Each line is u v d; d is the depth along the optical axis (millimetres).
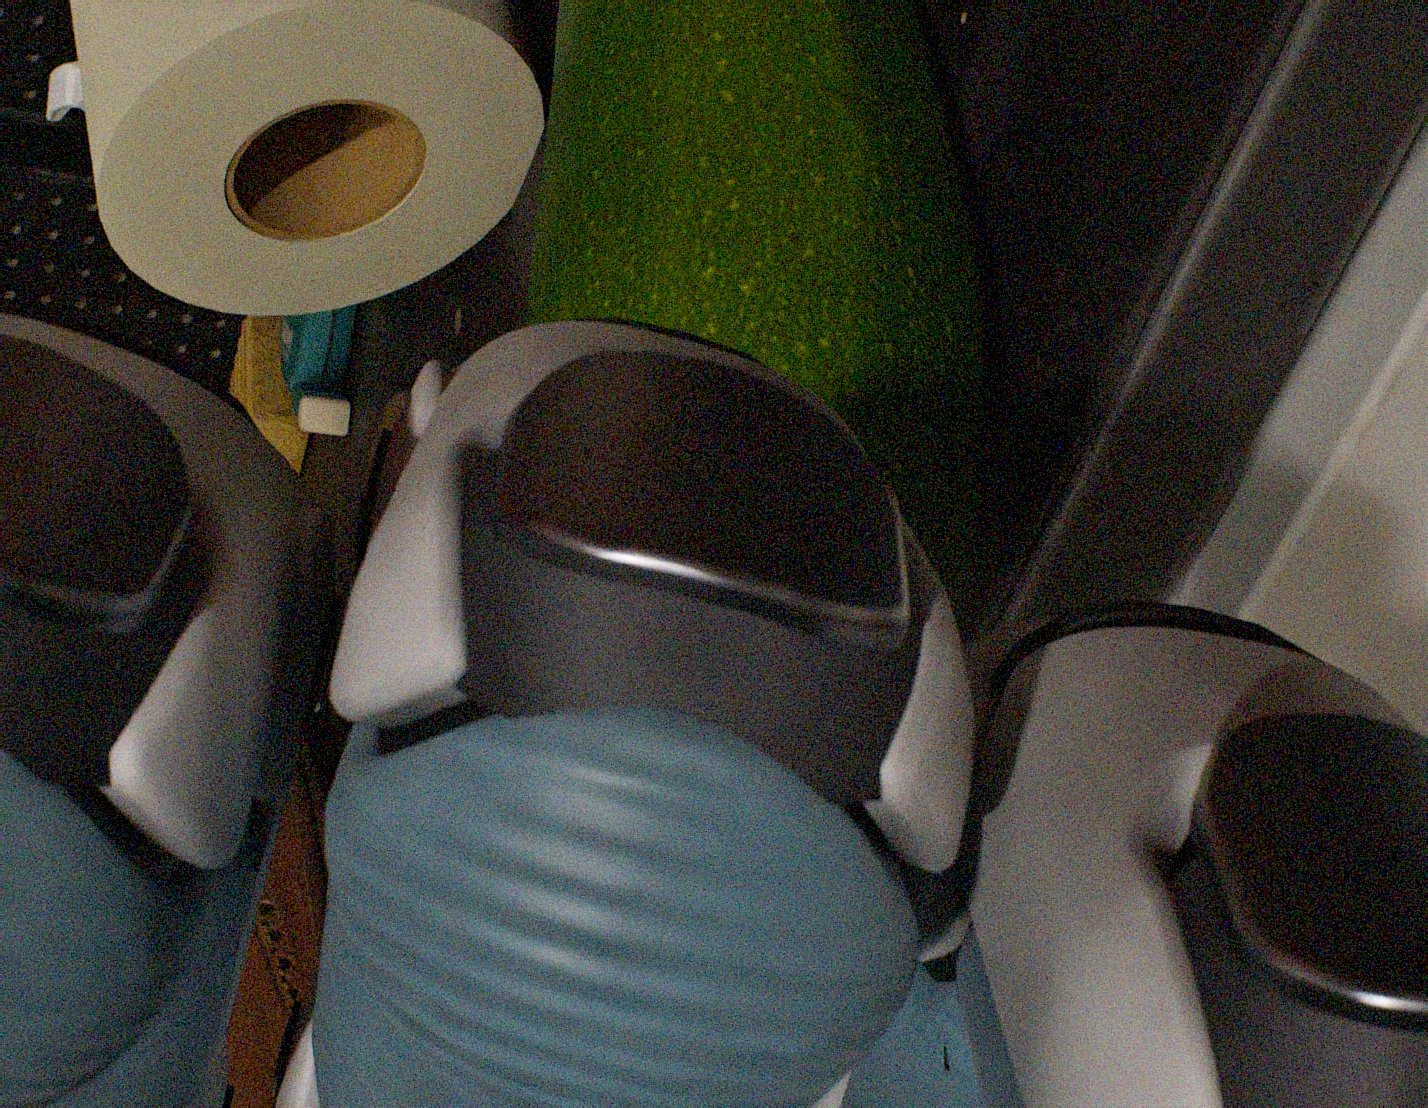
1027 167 229
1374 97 191
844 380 196
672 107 212
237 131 393
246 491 51
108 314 736
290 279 439
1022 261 229
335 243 433
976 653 62
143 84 377
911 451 198
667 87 215
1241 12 192
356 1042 70
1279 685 51
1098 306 213
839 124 211
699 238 201
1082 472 216
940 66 252
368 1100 71
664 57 218
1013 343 229
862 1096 63
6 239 707
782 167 206
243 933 70
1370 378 225
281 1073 80
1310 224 200
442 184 427
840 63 216
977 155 241
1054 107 224
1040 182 226
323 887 543
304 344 600
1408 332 219
